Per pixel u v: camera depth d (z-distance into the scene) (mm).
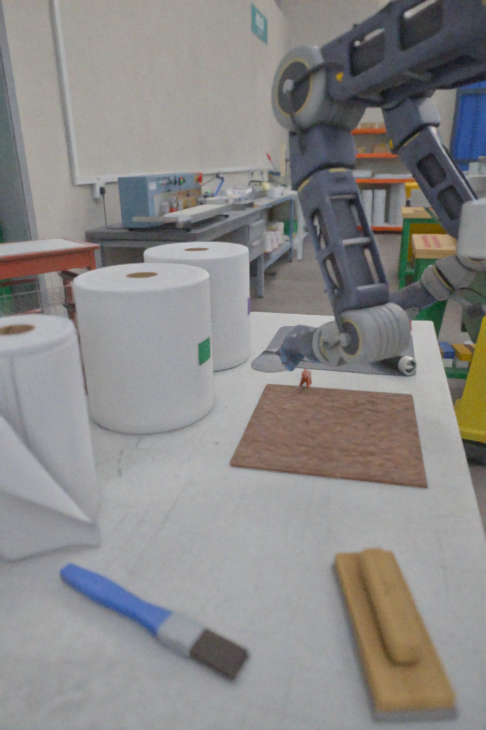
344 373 962
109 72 3217
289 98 646
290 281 5365
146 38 3651
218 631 440
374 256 671
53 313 2851
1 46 2319
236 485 637
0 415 479
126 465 684
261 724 366
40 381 478
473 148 8206
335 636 433
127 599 456
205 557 522
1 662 416
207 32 4787
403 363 932
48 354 477
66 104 2786
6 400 475
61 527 533
